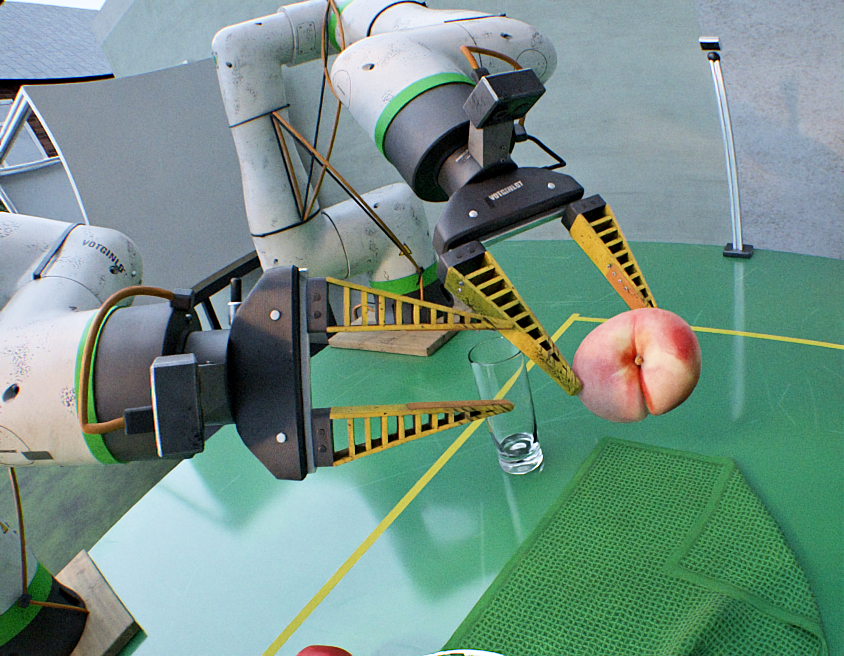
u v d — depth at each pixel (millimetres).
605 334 358
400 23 534
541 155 1701
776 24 976
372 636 470
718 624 390
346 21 589
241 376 298
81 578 566
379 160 2016
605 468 597
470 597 491
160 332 260
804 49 981
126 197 1400
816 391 630
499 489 608
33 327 241
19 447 235
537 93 322
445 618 476
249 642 479
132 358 250
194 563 591
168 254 1626
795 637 372
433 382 838
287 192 757
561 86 1510
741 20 1019
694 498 531
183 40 2021
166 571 584
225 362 284
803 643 365
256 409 304
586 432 662
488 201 387
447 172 397
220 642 481
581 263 1145
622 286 407
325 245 841
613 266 404
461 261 369
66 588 504
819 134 1119
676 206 1586
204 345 285
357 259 880
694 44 1213
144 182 1448
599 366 354
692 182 1511
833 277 895
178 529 653
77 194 1242
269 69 633
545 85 1531
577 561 498
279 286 294
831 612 381
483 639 446
